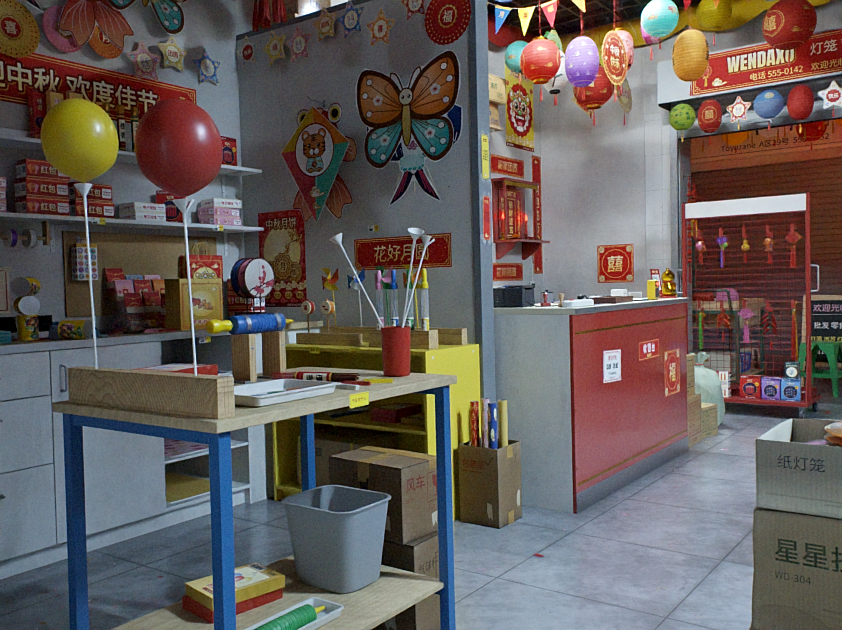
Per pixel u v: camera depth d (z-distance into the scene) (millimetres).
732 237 10553
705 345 10820
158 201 4039
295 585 2109
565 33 7301
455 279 3722
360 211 4048
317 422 3727
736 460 4514
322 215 4204
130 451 3308
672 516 3486
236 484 3852
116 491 3258
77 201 3598
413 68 3812
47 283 3644
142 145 1477
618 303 3989
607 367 3826
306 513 2066
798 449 1357
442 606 2109
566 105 7346
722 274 10657
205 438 1510
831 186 9846
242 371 2058
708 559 2951
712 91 6287
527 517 3515
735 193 10508
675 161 6732
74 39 3719
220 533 1488
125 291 3819
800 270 10089
